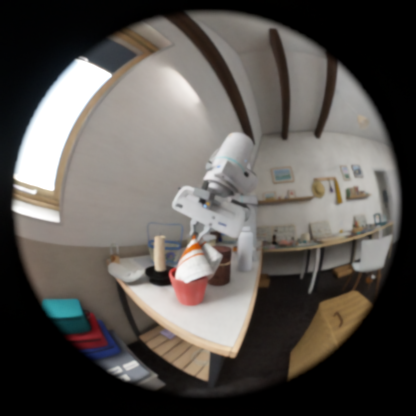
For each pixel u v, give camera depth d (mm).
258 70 656
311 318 335
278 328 437
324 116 787
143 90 283
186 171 762
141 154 459
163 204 698
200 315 177
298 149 1654
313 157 1467
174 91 403
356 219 741
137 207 546
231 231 246
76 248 254
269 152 1988
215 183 274
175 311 184
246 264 450
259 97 1165
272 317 628
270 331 438
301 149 1617
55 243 143
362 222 599
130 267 395
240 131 1200
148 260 543
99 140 261
